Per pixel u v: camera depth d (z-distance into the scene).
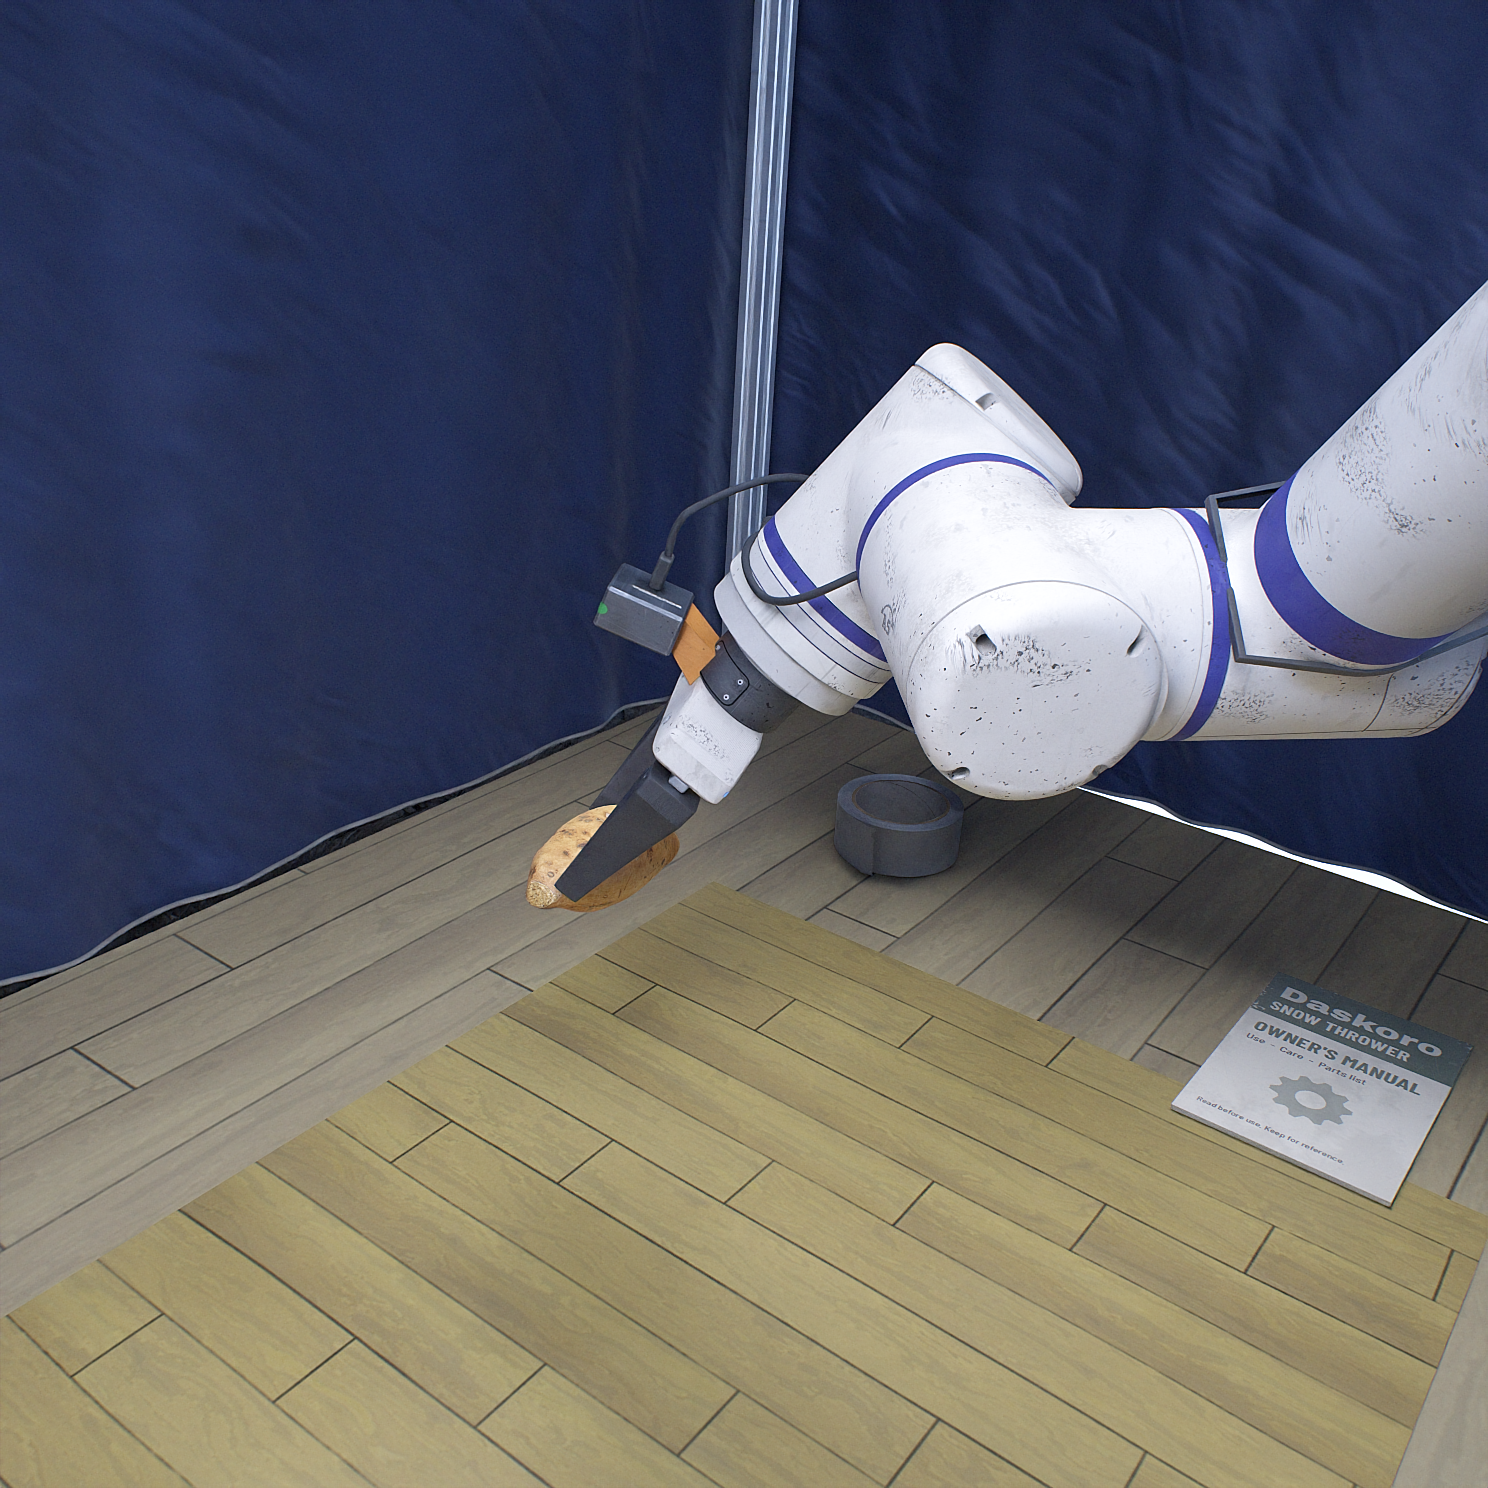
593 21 1.215
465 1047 0.996
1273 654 0.590
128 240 0.953
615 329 1.337
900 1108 0.964
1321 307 1.174
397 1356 0.760
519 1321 0.785
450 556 1.254
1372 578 0.528
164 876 1.122
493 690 1.343
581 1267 0.822
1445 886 1.253
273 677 1.141
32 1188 0.858
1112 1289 0.831
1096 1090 0.994
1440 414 0.470
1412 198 1.120
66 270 0.925
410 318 1.154
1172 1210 0.893
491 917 1.150
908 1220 0.871
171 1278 0.800
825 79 1.379
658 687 1.553
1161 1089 1.000
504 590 1.317
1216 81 1.170
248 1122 0.918
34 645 0.968
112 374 0.972
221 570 1.072
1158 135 1.211
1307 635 0.572
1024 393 1.351
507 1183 0.879
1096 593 0.553
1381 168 1.125
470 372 1.211
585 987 1.069
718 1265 0.829
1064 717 0.574
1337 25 1.112
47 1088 0.938
